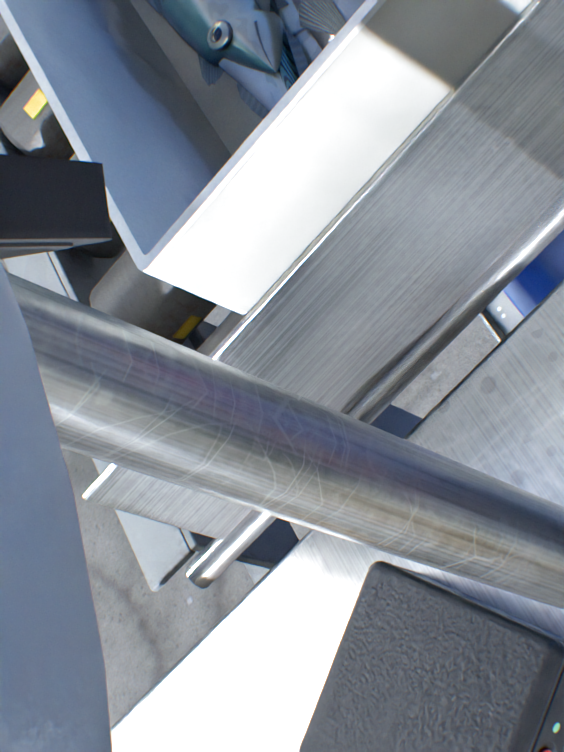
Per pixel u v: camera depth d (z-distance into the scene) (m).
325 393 0.498
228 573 1.793
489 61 0.418
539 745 0.413
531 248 0.480
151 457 0.246
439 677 0.431
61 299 0.232
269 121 0.405
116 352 0.233
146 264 0.425
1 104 0.762
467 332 1.641
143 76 0.578
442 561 0.310
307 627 0.507
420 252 0.465
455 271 0.479
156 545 0.565
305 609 0.510
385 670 0.446
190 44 0.536
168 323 0.617
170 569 0.556
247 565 0.630
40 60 0.499
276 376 0.481
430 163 0.439
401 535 0.294
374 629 0.454
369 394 0.507
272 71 0.510
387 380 0.504
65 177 0.069
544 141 0.452
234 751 0.513
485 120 0.435
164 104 0.569
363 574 0.497
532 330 0.477
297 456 0.265
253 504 0.269
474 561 0.313
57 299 0.230
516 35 0.415
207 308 0.622
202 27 0.526
